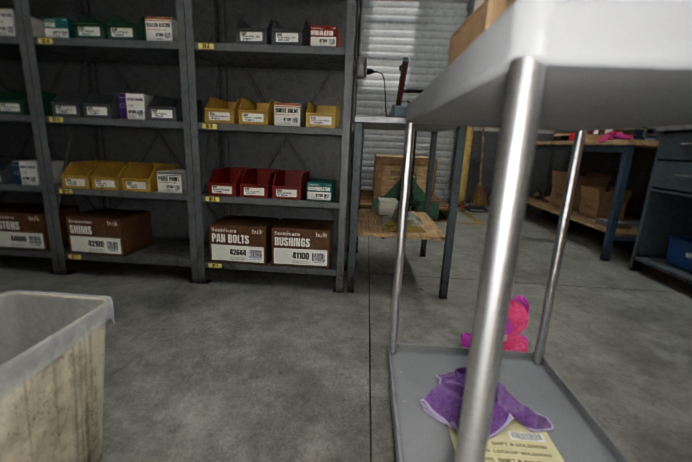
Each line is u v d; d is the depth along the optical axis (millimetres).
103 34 1671
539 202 4048
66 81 2099
